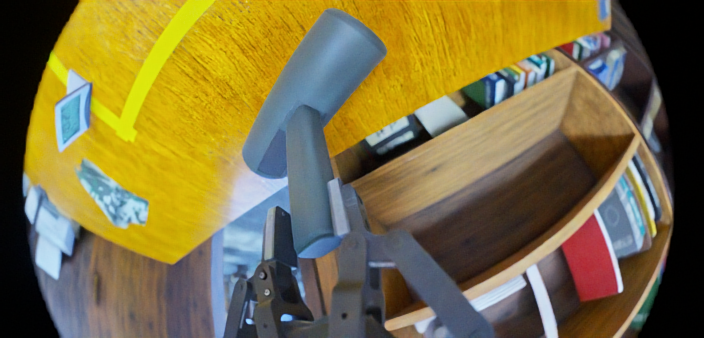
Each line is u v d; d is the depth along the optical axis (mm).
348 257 80
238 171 294
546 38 174
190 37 121
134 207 262
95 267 362
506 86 441
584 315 176
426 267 65
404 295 507
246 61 170
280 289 100
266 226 113
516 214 495
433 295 58
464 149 446
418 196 583
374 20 167
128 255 630
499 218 523
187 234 399
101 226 253
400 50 203
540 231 428
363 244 81
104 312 287
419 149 426
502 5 142
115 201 205
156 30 92
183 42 121
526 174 519
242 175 304
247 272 2948
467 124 390
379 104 265
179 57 132
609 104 170
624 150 154
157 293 708
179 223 355
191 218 353
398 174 461
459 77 247
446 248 575
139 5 54
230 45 149
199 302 955
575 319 201
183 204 312
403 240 75
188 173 261
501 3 140
